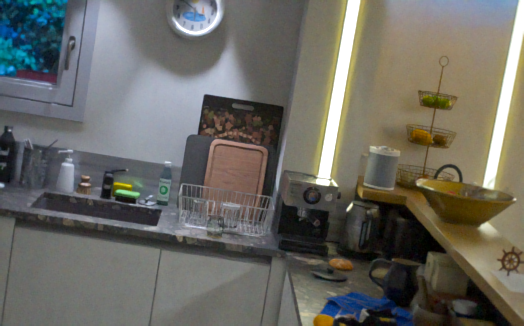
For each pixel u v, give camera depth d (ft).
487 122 15.507
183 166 15.256
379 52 14.411
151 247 13.664
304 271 12.722
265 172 15.313
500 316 10.857
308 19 14.327
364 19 14.343
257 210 15.177
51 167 15.451
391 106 15.443
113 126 15.398
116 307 13.758
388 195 14.243
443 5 15.252
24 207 13.761
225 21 15.218
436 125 15.497
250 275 13.736
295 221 14.035
